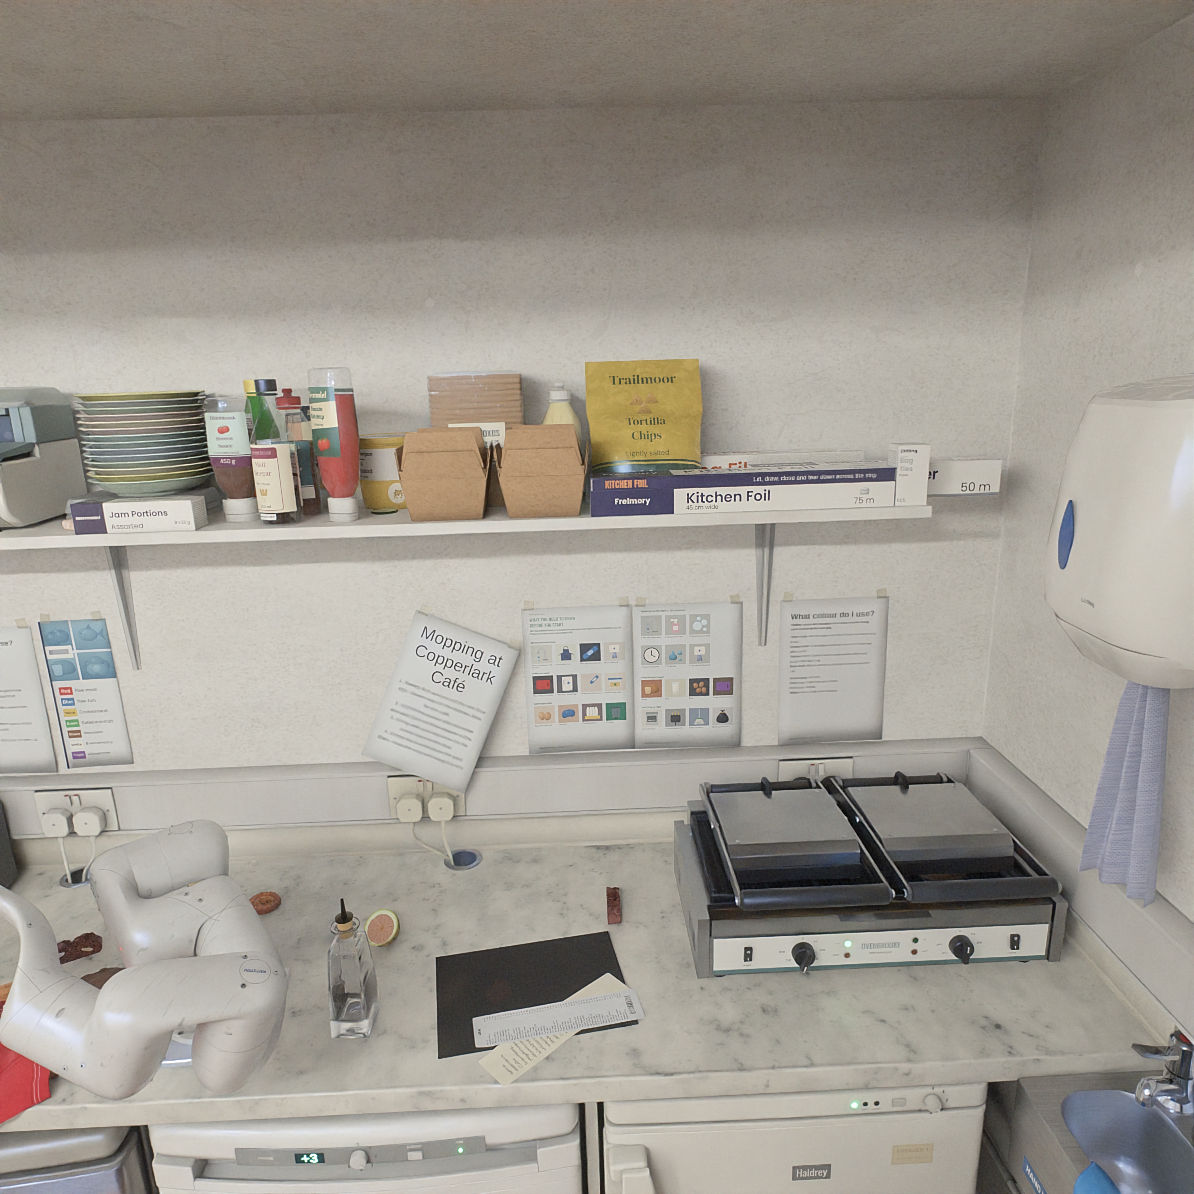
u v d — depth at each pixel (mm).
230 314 1440
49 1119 1133
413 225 1413
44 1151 1138
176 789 1613
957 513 1572
